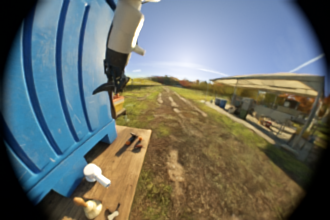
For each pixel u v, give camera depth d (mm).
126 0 79
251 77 2201
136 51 193
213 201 442
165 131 1754
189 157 1067
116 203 186
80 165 225
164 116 2636
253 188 431
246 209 269
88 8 144
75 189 160
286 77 936
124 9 82
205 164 928
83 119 276
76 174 189
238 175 657
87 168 240
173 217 341
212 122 2433
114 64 165
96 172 252
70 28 123
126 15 91
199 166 904
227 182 608
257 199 305
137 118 2220
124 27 108
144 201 458
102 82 393
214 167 859
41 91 94
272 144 1049
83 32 182
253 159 837
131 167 394
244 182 540
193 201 473
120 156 455
